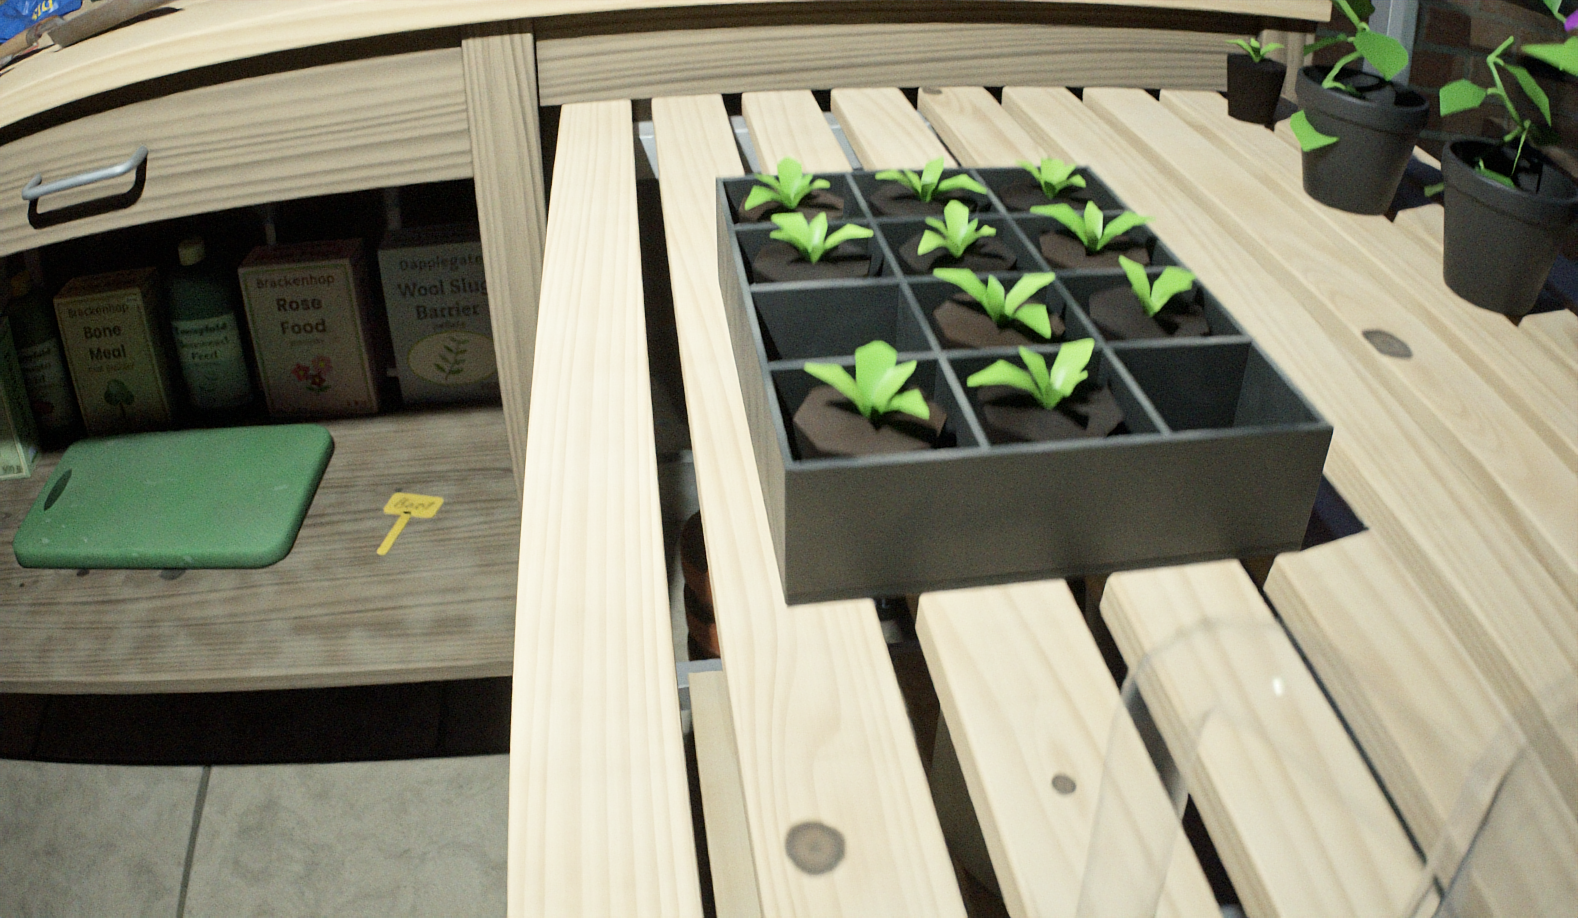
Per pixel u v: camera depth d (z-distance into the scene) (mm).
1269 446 339
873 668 324
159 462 1276
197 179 778
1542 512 385
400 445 1360
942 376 363
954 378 357
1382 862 264
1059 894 262
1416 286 541
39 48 802
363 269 1350
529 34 764
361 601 1130
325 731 1355
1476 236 504
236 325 1342
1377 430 429
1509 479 403
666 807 283
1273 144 709
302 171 794
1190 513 349
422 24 727
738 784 893
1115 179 637
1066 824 279
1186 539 354
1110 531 347
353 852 1207
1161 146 689
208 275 1289
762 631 336
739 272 416
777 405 344
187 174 774
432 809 1267
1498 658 329
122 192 768
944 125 718
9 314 1242
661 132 689
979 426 336
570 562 360
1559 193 510
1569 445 426
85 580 1134
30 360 1288
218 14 732
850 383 345
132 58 688
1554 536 373
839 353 424
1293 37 842
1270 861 267
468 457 1340
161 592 1126
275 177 792
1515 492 396
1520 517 390
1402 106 614
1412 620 339
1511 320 532
